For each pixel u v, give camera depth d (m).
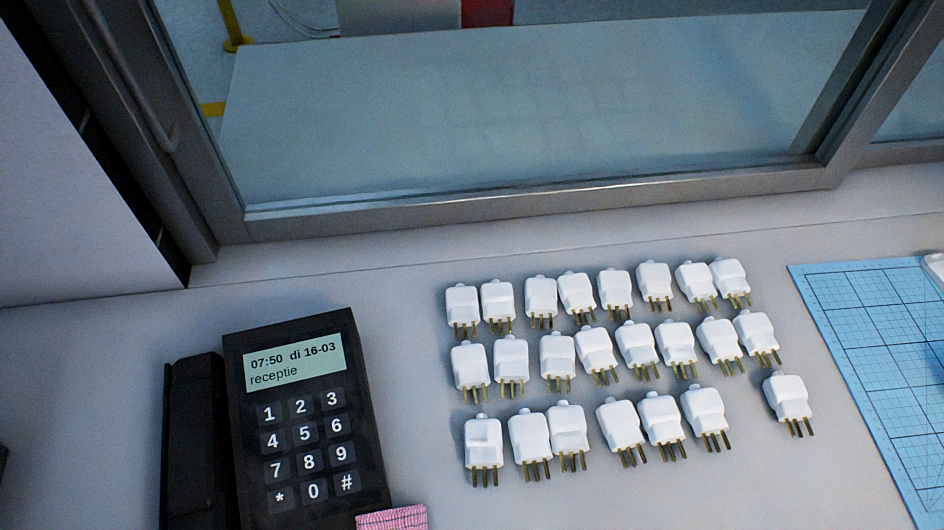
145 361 0.580
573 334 0.604
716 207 0.715
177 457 0.465
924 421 0.543
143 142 0.509
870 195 0.732
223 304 0.623
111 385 0.563
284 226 0.651
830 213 0.712
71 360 0.579
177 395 0.498
